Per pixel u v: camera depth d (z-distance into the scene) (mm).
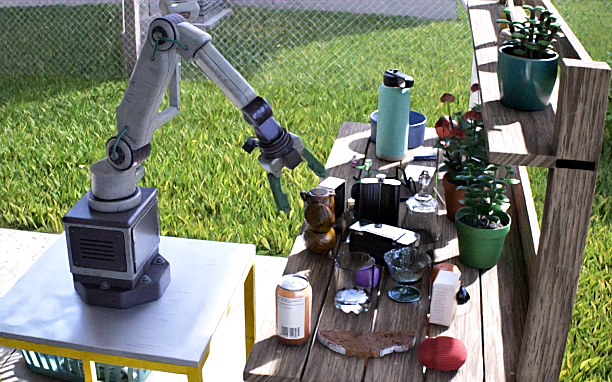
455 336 1491
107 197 1771
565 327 1263
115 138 1719
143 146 1740
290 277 1461
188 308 1818
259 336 1497
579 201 1176
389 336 1472
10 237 3744
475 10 2230
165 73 1617
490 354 1434
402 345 1437
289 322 1438
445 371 1389
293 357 1435
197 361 1630
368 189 1849
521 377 1315
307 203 1723
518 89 1339
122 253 1759
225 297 1865
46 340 1689
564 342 1274
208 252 2069
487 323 1531
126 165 1723
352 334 1480
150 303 1835
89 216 1756
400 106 2256
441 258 1779
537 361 1298
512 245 1835
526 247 1759
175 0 2032
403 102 2255
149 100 1649
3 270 3445
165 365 1651
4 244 3675
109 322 1757
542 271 1233
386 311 1578
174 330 1734
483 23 2058
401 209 2019
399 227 1925
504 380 1360
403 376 1379
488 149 1192
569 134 1140
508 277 1697
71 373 2692
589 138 1136
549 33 1312
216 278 1946
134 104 1671
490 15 2168
